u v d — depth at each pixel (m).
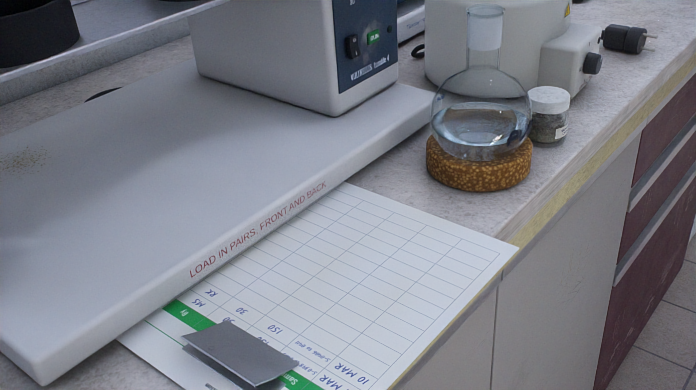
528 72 0.833
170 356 0.516
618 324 1.363
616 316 1.324
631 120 0.914
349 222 0.650
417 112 0.767
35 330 0.496
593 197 0.954
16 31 0.471
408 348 0.508
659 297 1.652
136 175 0.678
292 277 0.586
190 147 0.721
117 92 0.857
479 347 0.777
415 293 0.559
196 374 0.499
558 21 0.819
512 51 0.814
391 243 0.618
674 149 1.255
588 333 1.182
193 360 0.511
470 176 0.677
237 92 0.836
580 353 1.180
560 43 0.814
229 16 0.787
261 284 0.580
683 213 1.557
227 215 0.607
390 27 0.774
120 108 0.816
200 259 0.565
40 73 0.976
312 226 0.648
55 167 0.701
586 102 0.845
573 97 0.859
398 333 0.521
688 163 1.421
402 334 0.520
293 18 0.722
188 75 0.892
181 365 0.507
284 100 0.795
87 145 0.739
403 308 0.545
